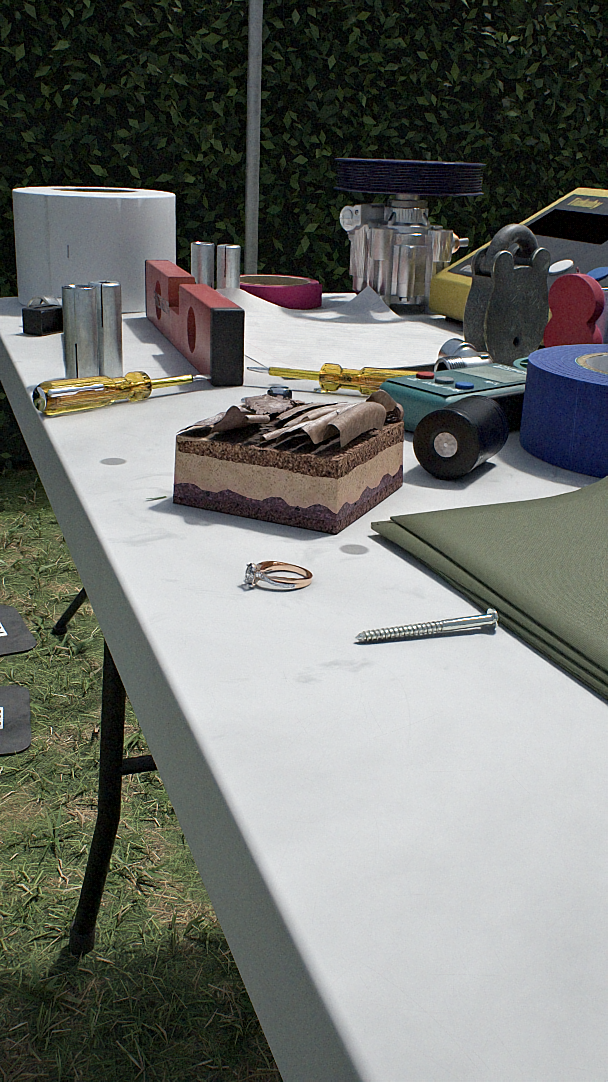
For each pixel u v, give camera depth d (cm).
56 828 145.6
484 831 26.5
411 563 43.3
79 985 120.4
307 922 23.2
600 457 55.3
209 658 34.7
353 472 46.8
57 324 90.6
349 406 49.0
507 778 28.8
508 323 79.8
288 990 23.3
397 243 105.9
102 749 113.1
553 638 36.0
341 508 46.1
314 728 30.8
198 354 76.4
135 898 134.4
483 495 52.1
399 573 42.2
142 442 58.8
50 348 83.2
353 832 26.2
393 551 44.5
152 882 137.4
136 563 42.2
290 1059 23.6
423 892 24.2
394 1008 20.9
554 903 24.0
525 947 22.7
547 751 30.1
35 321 87.7
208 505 48.4
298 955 22.5
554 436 57.1
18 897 133.8
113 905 133.1
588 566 42.0
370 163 101.0
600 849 26.0
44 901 131.6
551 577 40.7
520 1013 20.9
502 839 26.2
